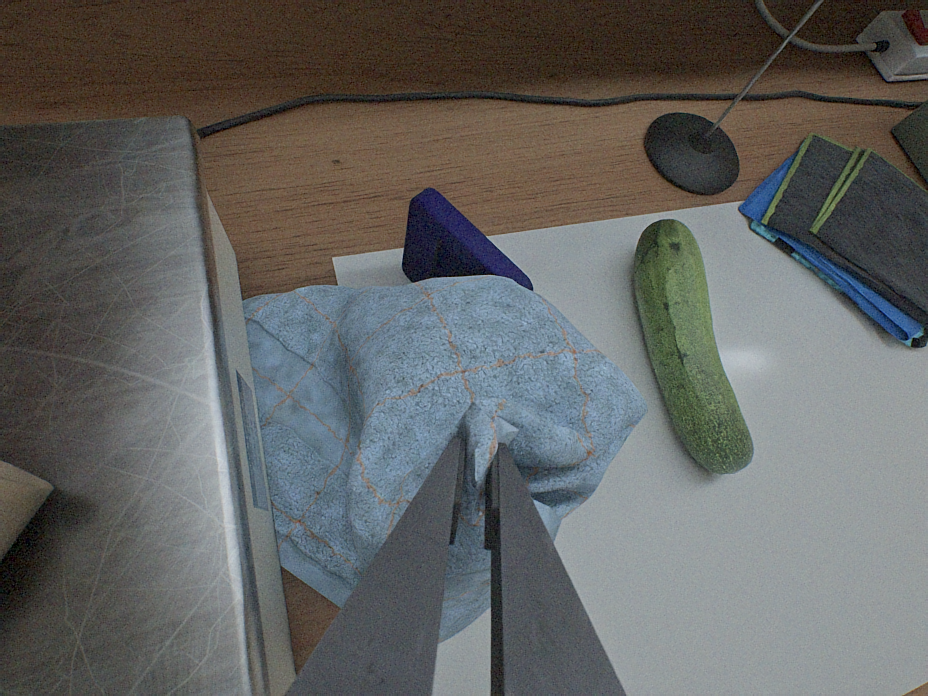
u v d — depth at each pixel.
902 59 0.493
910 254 0.390
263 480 0.230
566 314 0.335
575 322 0.334
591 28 0.456
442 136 0.374
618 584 0.276
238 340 0.239
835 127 0.470
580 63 0.435
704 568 0.288
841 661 0.283
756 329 0.361
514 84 0.410
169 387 0.162
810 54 0.508
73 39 0.344
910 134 0.465
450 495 0.133
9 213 0.174
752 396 0.339
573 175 0.385
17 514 0.123
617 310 0.344
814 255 0.384
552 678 0.089
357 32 0.398
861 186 0.409
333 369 0.264
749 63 0.482
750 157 0.431
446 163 0.365
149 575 0.142
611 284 0.351
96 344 0.163
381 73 0.386
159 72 0.347
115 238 0.178
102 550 0.142
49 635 0.133
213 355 0.170
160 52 0.354
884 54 0.507
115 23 0.356
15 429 0.150
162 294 0.173
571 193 0.377
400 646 0.090
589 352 0.213
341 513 0.254
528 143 0.388
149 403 0.159
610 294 0.348
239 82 0.357
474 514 0.154
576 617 0.101
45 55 0.335
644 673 0.262
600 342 0.332
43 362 0.158
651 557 0.285
